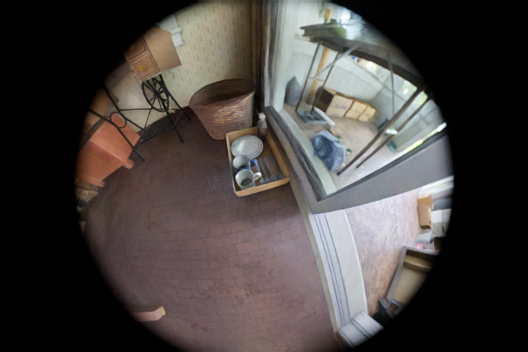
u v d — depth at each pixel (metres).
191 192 0.485
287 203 0.488
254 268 0.354
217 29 0.224
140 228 0.347
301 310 0.246
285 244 0.406
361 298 0.217
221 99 0.738
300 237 0.420
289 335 0.169
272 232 0.429
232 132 0.560
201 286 0.284
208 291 0.277
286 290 0.305
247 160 0.500
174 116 0.703
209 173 0.537
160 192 0.466
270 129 0.687
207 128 0.545
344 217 0.446
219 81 0.584
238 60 0.489
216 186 0.508
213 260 0.354
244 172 0.463
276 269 0.354
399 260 0.273
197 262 0.338
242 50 0.417
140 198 0.429
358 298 0.222
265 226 0.440
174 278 0.273
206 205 0.463
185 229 0.400
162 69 0.188
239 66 0.540
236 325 0.199
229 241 0.401
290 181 0.534
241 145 0.600
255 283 0.320
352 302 0.218
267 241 0.411
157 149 0.620
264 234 0.424
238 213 0.459
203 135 0.670
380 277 0.258
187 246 0.365
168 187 0.485
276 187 0.520
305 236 0.421
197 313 0.203
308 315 0.227
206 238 0.396
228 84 0.632
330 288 0.284
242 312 0.241
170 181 0.503
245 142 0.611
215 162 0.568
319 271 0.340
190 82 0.512
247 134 0.618
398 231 0.379
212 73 0.524
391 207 0.473
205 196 0.482
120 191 0.420
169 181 0.502
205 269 0.328
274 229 0.435
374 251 0.349
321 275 0.328
